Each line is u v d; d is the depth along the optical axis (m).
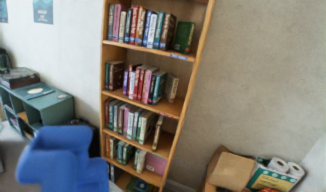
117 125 1.055
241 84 0.878
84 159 0.486
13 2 1.484
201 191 1.181
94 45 1.205
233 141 1.014
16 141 1.544
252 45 0.788
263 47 0.768
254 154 0.983
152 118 1.028
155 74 0.803
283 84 0.784
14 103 1.450
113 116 1.020
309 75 0.715
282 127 0.856
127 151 1.101
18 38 1.651
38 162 0.294
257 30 0.754
